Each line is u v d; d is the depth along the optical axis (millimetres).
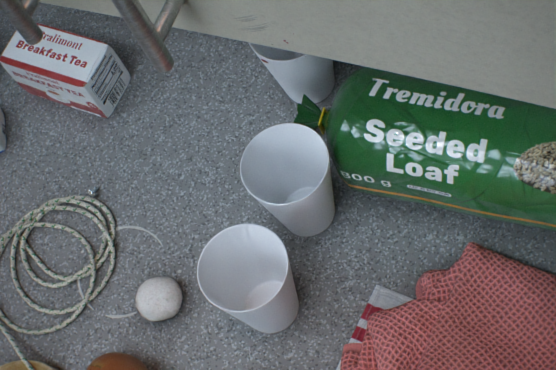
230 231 969
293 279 1056
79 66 1153
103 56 1153
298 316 1037
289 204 963
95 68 1147
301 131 1005
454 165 948
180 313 1070
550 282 958
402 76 996
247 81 1180
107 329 1083
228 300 1009
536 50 472
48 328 1095
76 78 1147
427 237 1040
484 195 956
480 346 940
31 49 1184
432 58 519
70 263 1131
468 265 974
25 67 1174
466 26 478
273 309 951
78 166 1186
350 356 995
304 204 974
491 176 936
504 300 962
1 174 1210
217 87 1187
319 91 1119
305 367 1010
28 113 1241
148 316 1050
